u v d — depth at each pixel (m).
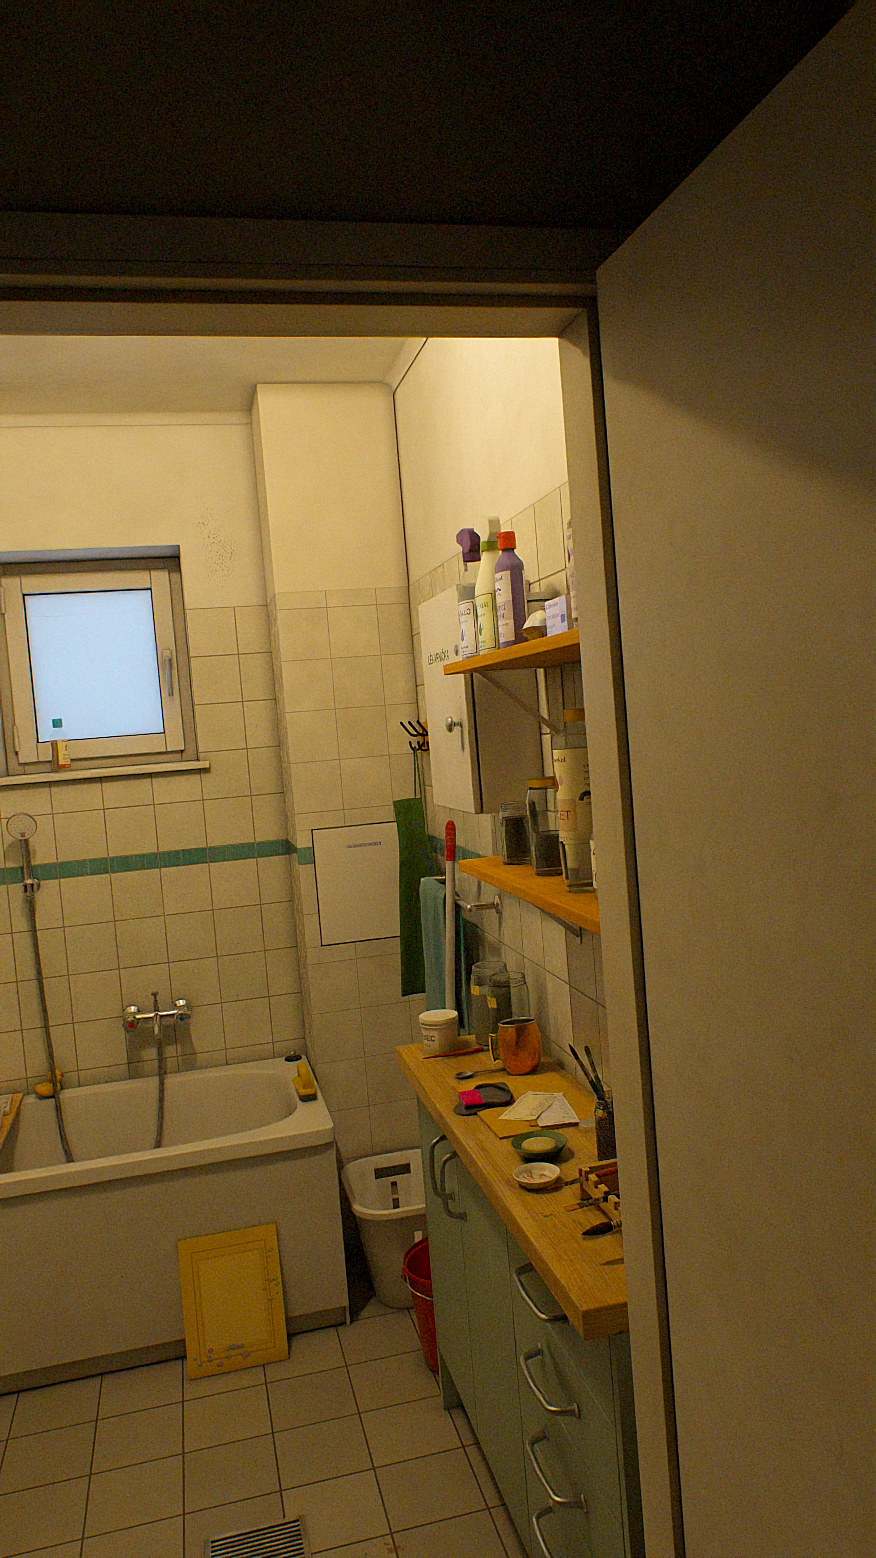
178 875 3.460
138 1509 2.302
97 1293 2.774
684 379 0.888
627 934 1.137
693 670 0.917
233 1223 2.850
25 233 0.945
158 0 0.976
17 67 0.950
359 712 3.278
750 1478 0.949
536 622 1.682
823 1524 0.842
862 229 0.667
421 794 3.171
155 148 0.979
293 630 3.223
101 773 3.365
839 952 0.756
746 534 0.821
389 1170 3.346
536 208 1.065
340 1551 2.141
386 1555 2.121
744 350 0.801
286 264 0.999
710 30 1.102
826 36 0.683
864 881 0.723
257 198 1.002
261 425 3.181
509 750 2.204
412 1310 2.994
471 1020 3.012
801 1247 0.837
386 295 1.047
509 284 1.050
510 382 2.218
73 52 0.960
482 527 1.938
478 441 2.471
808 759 0.771
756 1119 0.884
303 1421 2.551
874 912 0.716
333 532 3.241
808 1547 0.867
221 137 0.992
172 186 0.984
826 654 0.740
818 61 0.692
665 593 0.952
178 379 3.081
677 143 1.098
